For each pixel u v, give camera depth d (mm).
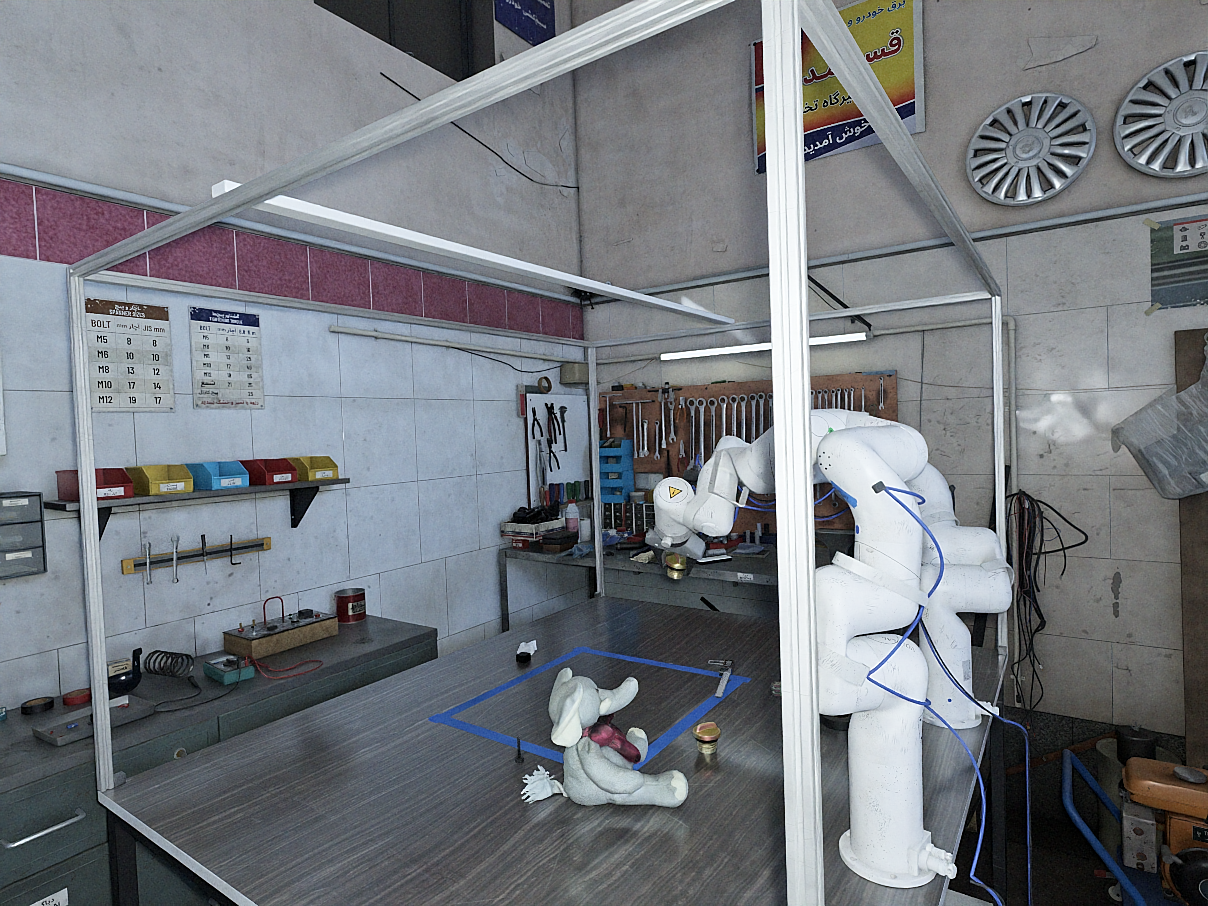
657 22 508
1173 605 2316
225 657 1868
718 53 3169
